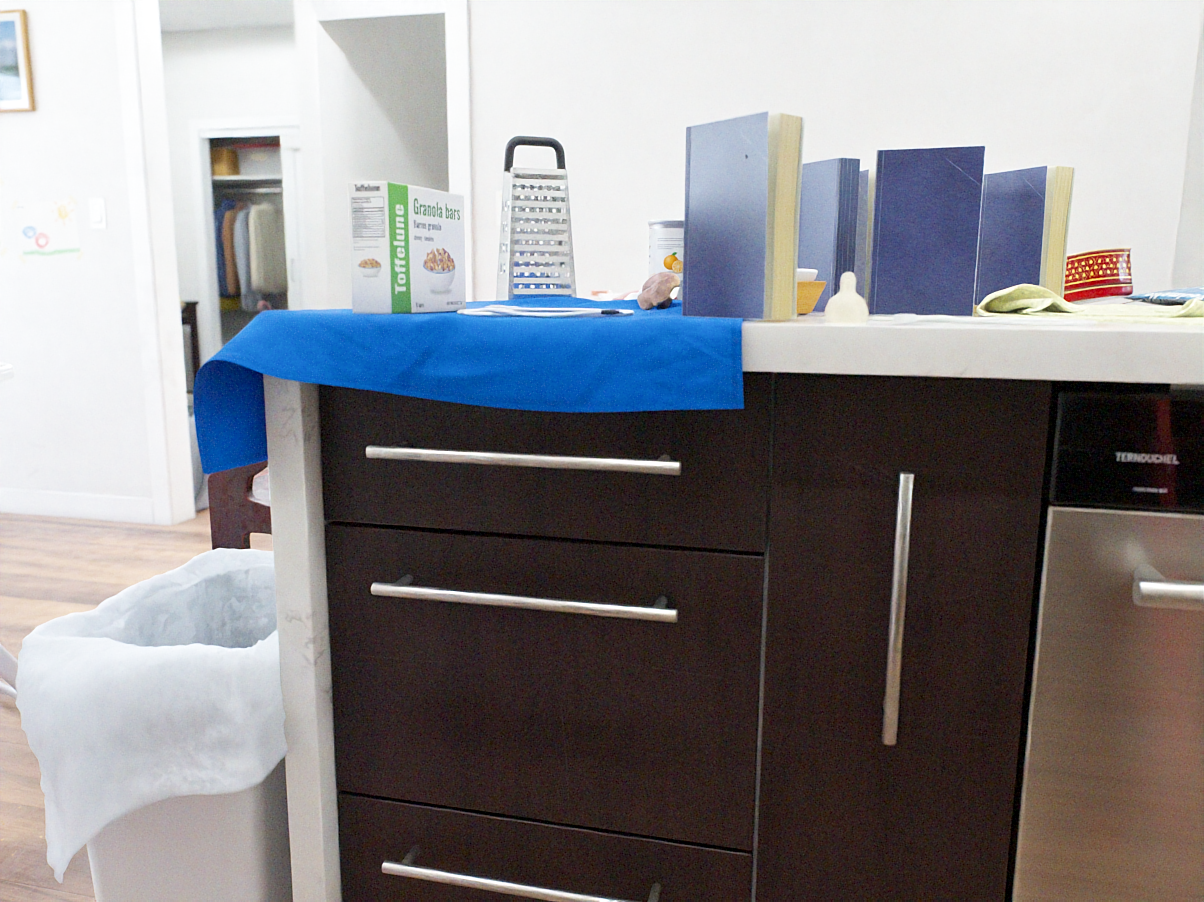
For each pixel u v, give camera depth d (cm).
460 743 97.7
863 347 78.5
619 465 83.9
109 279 363.1
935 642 84.2
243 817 102.8
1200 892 82.3
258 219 721.1
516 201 133.1
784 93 293.1
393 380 87.6
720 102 298.1
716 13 293.9
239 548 141.6
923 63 282.2
